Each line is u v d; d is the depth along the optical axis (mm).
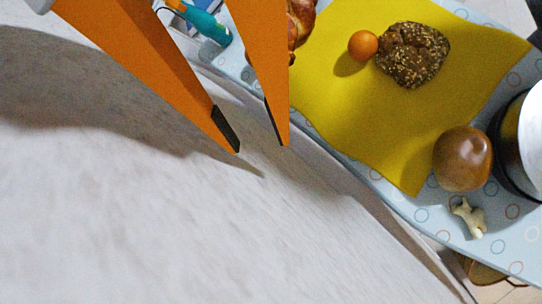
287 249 94
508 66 158
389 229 351
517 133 122
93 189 56
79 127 73
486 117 189
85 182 56
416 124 253
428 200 248
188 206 78
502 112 154
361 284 107
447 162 189
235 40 447
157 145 100
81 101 88
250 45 57
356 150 311
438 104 230
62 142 61
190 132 140
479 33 174
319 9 324
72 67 112
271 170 179
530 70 138
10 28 100
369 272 129
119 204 59
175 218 69
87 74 117
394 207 280
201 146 132
